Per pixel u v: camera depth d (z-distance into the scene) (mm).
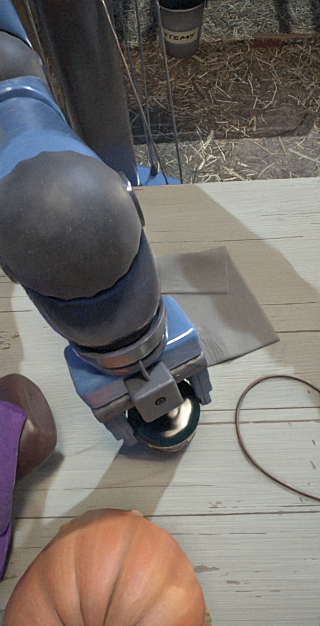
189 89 1950
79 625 239
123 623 234
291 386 437
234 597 357
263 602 354
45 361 467
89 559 258
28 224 157
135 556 263
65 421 435
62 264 164
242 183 571
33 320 492
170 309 275
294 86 1916
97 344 220
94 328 214
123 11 2289
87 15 769
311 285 492
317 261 506
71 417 436
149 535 290
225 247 519
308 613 348
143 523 302
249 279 500
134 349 224
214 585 361
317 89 1897
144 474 406
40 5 734
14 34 382
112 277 184
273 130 1791
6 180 165
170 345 256
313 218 537
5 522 358
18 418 336
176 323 265
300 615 348
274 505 387
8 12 373
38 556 294
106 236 166
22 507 399
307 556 367
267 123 1813
